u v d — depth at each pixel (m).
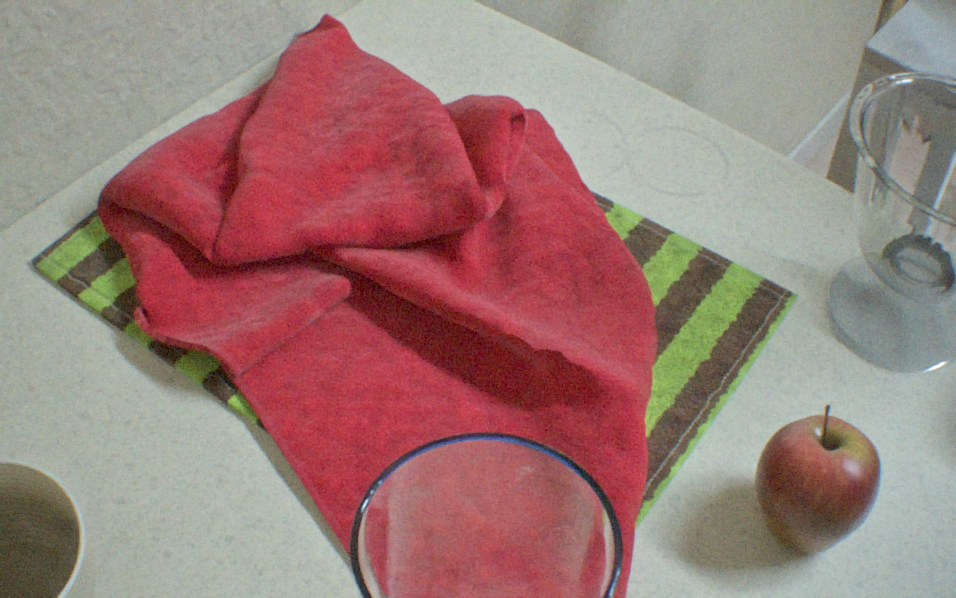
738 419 0.571
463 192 0.607
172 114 0.730
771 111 1.784
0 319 0.608
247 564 0.510
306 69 0.711
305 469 0.538
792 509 0.484
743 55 1.544
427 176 0.626
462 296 0.578
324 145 0.658
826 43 1.854
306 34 0.783
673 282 0.629
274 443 0.557
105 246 0.641
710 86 1.499
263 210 0.613
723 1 1.384
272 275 0.622
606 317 0.590
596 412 0.537
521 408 0.562
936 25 0.839
